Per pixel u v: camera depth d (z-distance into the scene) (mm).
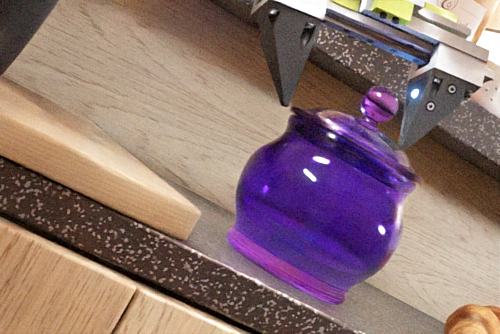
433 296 1097
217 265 608
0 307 566
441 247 1081
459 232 1083
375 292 1001
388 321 803
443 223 1073
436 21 713
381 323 762
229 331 614
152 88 935
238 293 618
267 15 689
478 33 1049
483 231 1092
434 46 718
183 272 603
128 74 924
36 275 567
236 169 983
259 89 966
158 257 595
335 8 702
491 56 5955
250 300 622
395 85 875
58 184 565
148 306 593
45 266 567
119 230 583
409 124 716
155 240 591
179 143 958
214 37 938
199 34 933
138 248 590
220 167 978
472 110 906
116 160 623
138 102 935
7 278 562
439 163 1050
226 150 974
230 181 985
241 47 949
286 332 636
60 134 591
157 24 919
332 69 927
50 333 579
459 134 909
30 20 596
